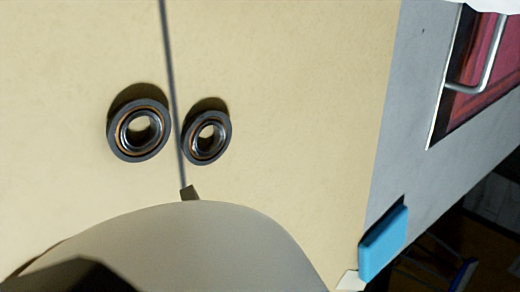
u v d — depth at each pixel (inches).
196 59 8.88
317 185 14.32
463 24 16.99
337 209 16.04
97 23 7.19
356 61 13.00
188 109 9.26
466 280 101.38
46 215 7.93
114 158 8.46
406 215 19.83
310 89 11.97
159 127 8.56
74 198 8.20
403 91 16.04
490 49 16.40
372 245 18.51
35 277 2.09
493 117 25.47
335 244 17.13
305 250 15.56
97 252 2.86
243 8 9.20
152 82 8.37
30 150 7.25
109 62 7.60
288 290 2.52
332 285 18.57
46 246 8.19
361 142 15.26
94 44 7.29
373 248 18.58
